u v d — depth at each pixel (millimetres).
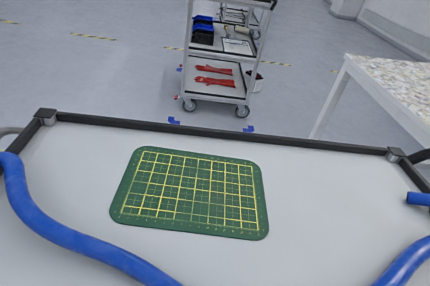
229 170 502
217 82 2346
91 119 536
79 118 534
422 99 1063
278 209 453
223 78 2447
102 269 337
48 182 423
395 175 573
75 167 455
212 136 570
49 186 418
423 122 921
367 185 534
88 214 391
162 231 389
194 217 412
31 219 332
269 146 582
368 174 561
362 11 6081
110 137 525
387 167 590
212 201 440
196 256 368
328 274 378
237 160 528
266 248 394
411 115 967
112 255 326
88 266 337
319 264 387
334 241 421
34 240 351
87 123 542
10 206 383
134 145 519
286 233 419
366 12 5908
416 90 1128
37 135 499
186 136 565
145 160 489
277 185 496
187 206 425
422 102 1041
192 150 533
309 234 424
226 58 1982
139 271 320
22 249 341
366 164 587
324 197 491
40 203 393
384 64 1335
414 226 472
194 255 369
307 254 397
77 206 399
